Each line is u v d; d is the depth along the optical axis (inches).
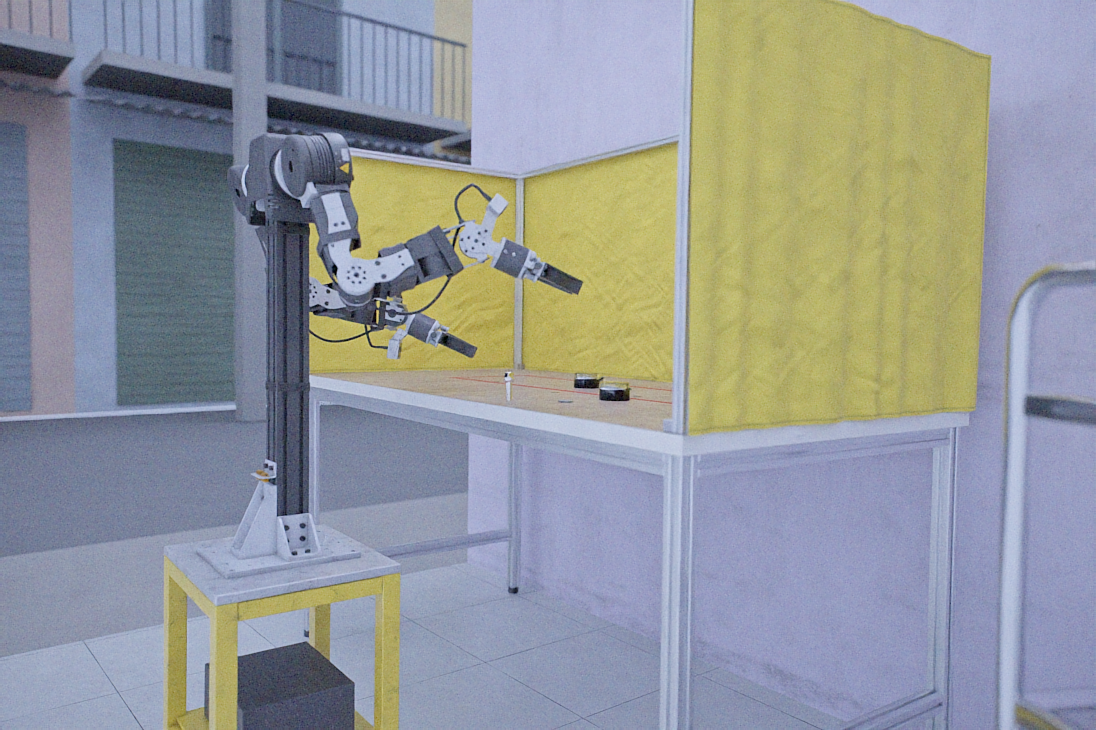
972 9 67.70
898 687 73.47
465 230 56.11
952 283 60.89
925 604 71.42
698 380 45.62
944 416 61.38
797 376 51.32
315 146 54.44
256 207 61.19
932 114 57.89
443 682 84.19
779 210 49.16
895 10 72.63
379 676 59.88
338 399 86.97
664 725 47.97
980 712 68.18
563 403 63.34
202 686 82.92
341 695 60.23
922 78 57.13
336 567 58.89
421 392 71.53
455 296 106.84
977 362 62.68
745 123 47.01
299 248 61.02
